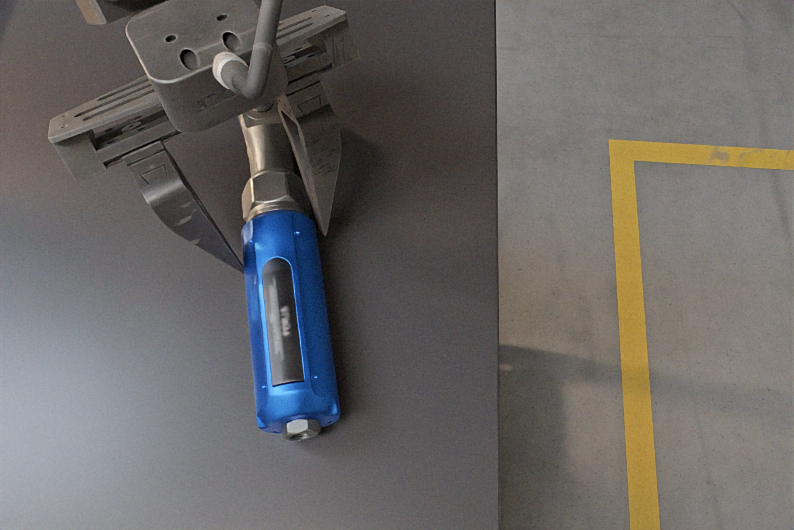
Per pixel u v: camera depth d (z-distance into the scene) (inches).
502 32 65.75
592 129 61.22
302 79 14.12
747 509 48.20
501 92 62.87
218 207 17.61
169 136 13.73
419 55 19.62
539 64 64.18
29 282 16.76
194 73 9.72
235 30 10.14
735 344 53.10
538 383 51.85
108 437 15.25
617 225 57.28
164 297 16.60
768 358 52.65
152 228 17.36
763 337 53.33
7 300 16.57
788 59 64.42
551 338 53.30
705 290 54.93
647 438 50.17
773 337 53.33
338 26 14.02
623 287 55.01
